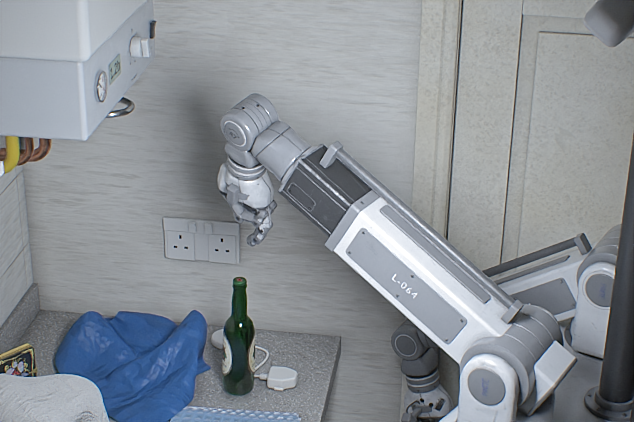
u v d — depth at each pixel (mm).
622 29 1504
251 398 2188
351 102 2189
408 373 2206
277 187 2280
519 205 2244
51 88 1766
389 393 2437
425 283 1683
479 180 2219
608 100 2129
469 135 2185
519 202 2242
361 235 1710
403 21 2114
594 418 1801
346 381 2439
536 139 2178
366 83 2170
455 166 2214
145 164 2297
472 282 1702
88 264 2406
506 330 1668
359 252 1723
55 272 2424
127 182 2318
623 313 1741
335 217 1733
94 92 1811
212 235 2330
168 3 2157
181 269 2382
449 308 1677
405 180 2239
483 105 2158
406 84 2161
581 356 1955
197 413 2125
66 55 1737
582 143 2169
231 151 1819
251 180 1854
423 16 2086
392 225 1712
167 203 2325
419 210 2239
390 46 2136
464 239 2273
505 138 2178
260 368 2277
